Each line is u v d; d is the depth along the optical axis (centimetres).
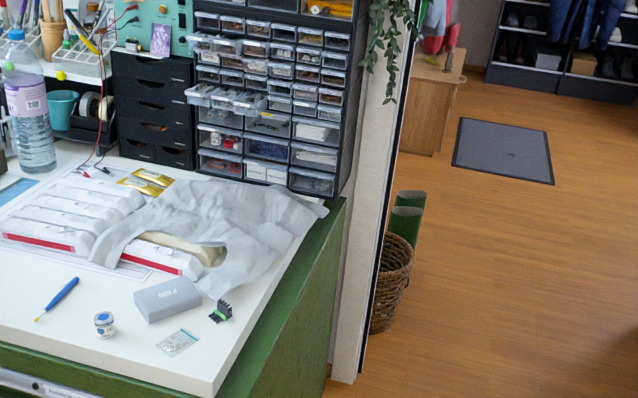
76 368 96.1
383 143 148.5
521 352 210.1
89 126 149.1
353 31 122.2
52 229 114.9
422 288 237.4
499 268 254.5
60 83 165.4
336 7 124.5
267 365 102.5
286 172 143.3
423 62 355.3
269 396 109.3
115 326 99.1
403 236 223.0
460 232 277.4
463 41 501.8
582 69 459.6
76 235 113.9
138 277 110.7
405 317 221.1
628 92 460.3
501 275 250.1
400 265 230.3
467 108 427.5
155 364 92.6
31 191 134.0
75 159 149.4
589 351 213.7
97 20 146.4
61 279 108.4
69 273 110.1
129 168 147.6
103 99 149.4
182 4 131.4
